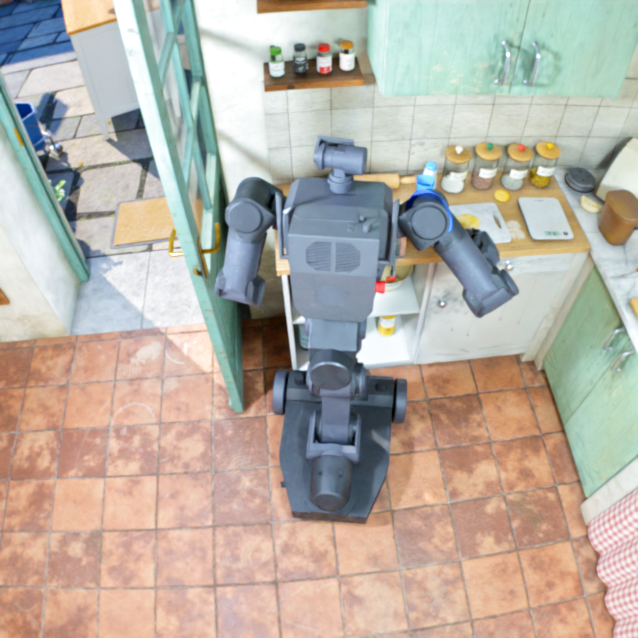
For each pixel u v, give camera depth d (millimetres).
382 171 2109
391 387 2338
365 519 2080
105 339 2757
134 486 2297
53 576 2048
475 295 1348
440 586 2042
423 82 1484
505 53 1418
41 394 2564
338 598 2025
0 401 2537
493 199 2048
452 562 2099
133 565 2093
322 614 1989
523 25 1346
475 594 2016
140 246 3134
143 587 2044
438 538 2159
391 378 2380
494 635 1916
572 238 1928
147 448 2405
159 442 2426
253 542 2161
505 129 1984
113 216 3290
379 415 2309
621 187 1967
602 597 1969
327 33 1629
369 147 2009
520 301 2204
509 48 1379
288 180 2100
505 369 2623
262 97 1801
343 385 1462
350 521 2122
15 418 2483
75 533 2164
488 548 2124
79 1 3349
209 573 2083
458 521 2197
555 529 2155
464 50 1406
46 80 4405
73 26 3081
